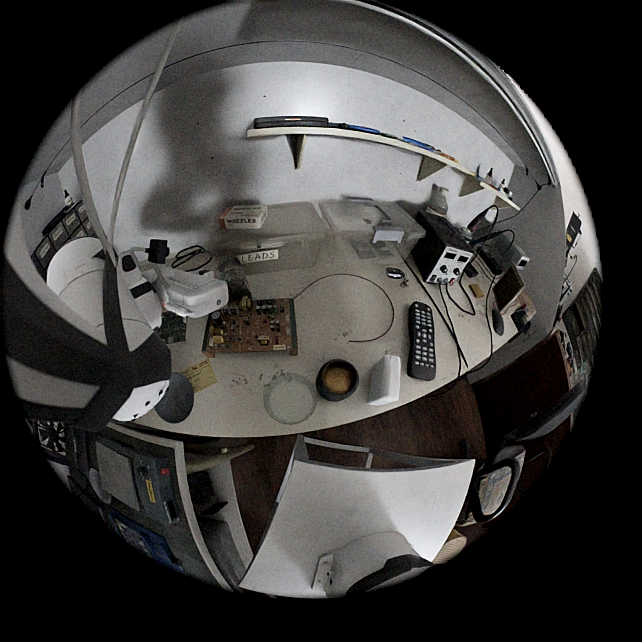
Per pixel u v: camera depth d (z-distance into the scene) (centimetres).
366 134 27.5
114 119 14.1
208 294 23.9
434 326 39.2
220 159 38.6
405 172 47.3
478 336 36.2
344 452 74.4
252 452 74.0
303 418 28.1
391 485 16.9
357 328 39.6
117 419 6.7
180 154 33.6
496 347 33.1
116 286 9.4
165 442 22.0
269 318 36.6
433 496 12.8
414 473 17.5
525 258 41.0
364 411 28.5
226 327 35.5
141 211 42.0
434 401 86.9
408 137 37.0
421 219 47.6
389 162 44.7
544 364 28.8
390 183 50.8
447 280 44.6
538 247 34.1
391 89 24.5
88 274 7.7
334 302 44.0
